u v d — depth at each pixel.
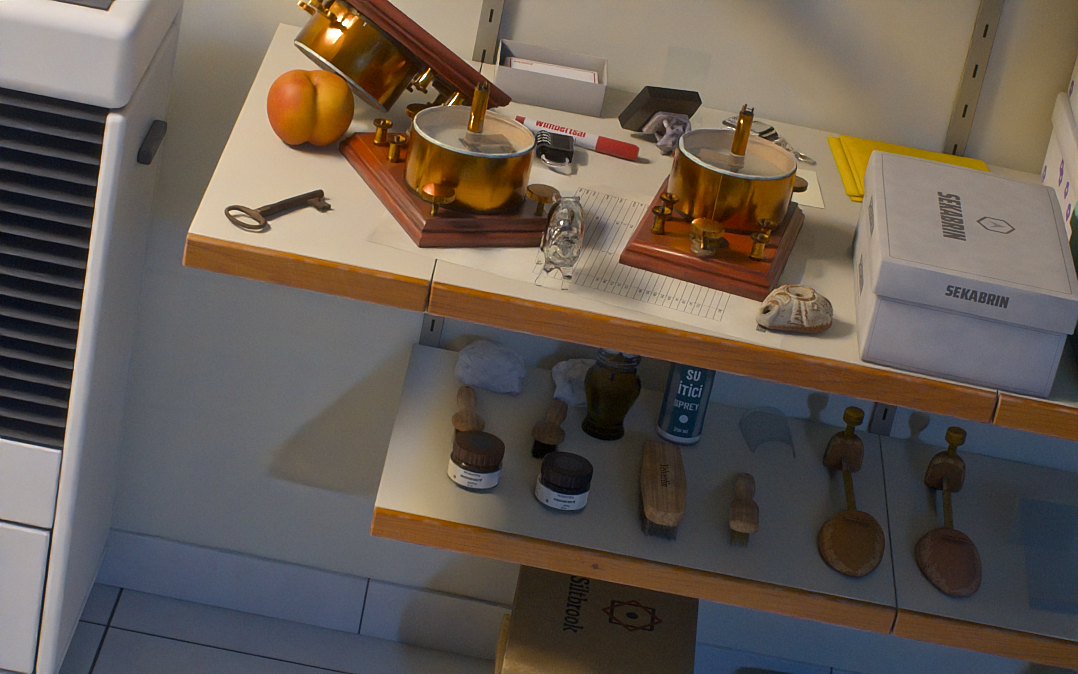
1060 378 2.857
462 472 3.191
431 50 3.039
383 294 2.783
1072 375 2.869
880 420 3.517
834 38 3.328
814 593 3.140
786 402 3.528
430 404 3.372
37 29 2.944
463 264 2.832
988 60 3.316
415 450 3.264
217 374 3.557
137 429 3.596
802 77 3.350
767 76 3.352
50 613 3.237
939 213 2.886
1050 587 3.253
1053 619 3.187
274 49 3.265
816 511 3.313
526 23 3.343
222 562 3.657
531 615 3.323
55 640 3.254
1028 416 2.797
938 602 3.173
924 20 3.312
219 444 3.598
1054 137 3.311
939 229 2.847
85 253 3.070
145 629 3.607
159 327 3.535
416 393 3.391
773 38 3.332
